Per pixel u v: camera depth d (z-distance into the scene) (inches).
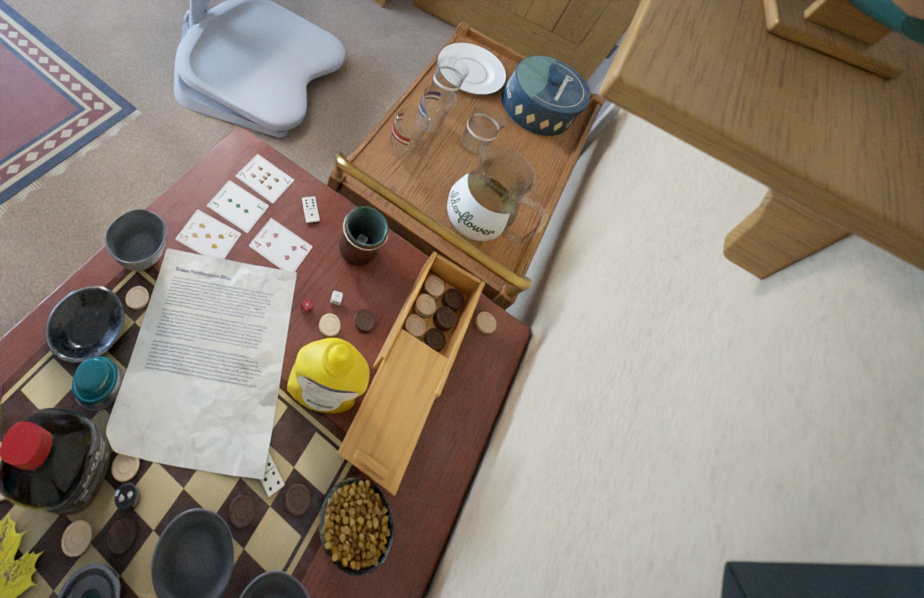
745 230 15.42
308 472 27.44
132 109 75.62
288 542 25.54
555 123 45.97
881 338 11.20
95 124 73.12
